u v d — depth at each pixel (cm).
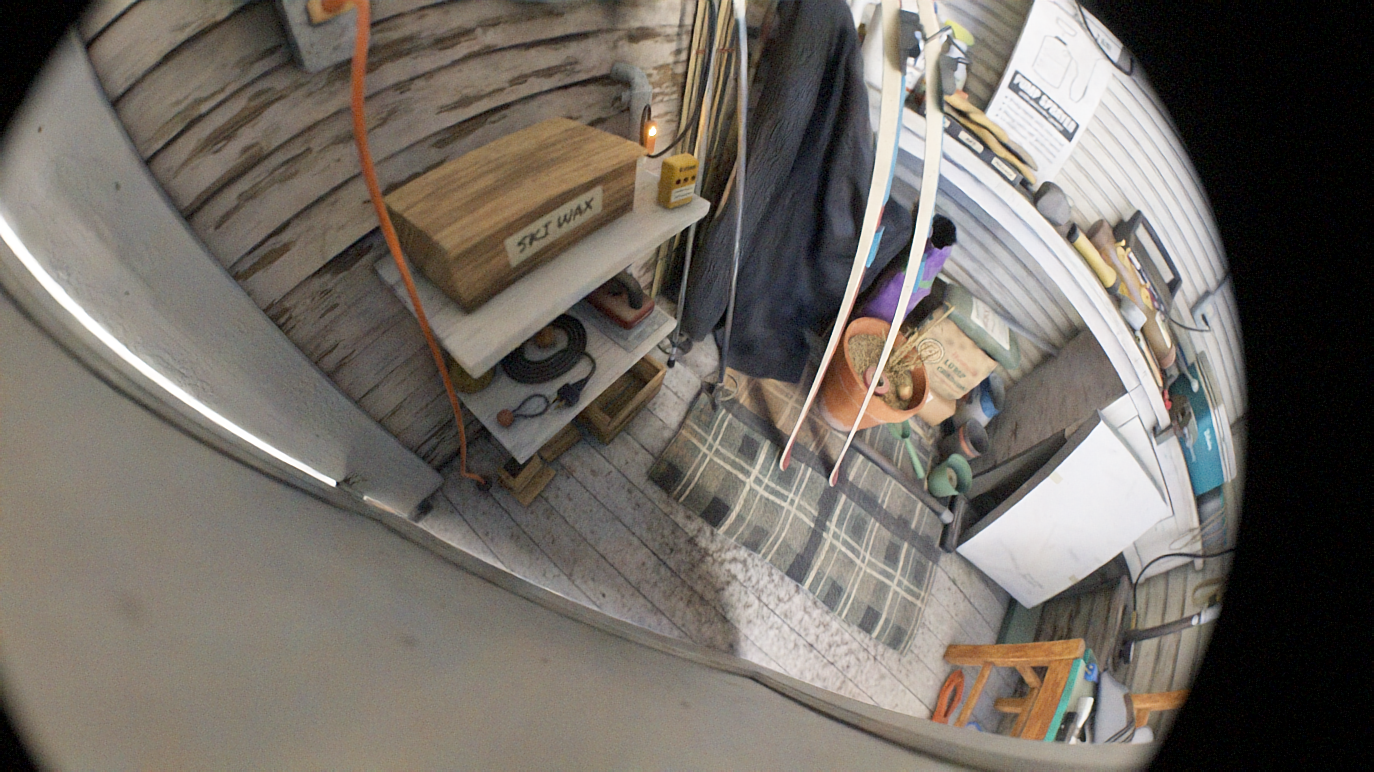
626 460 88.4
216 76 12.1
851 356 76.5
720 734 15.8
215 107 14.3
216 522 11.6
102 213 9.6
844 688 63.8
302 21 12.4
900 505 81.3
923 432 90.3
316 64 16.3
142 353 19.6
